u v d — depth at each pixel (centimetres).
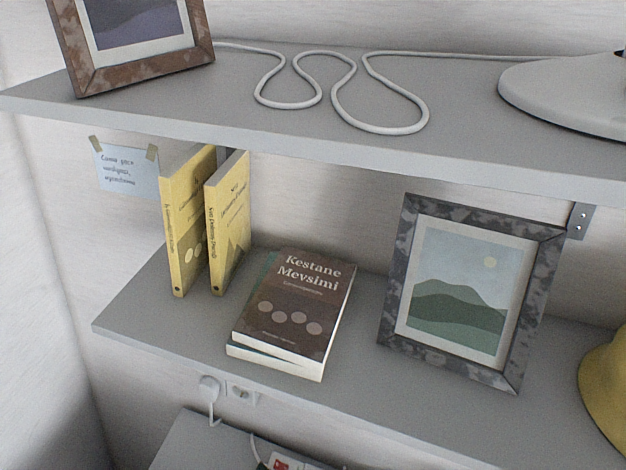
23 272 94.2
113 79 39.8
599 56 34.3
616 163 26.0
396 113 34.0
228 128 32.3
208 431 101.3
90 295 103.3
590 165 25.8
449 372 53.3
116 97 38.8
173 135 34.6
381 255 67.7
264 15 58.3
